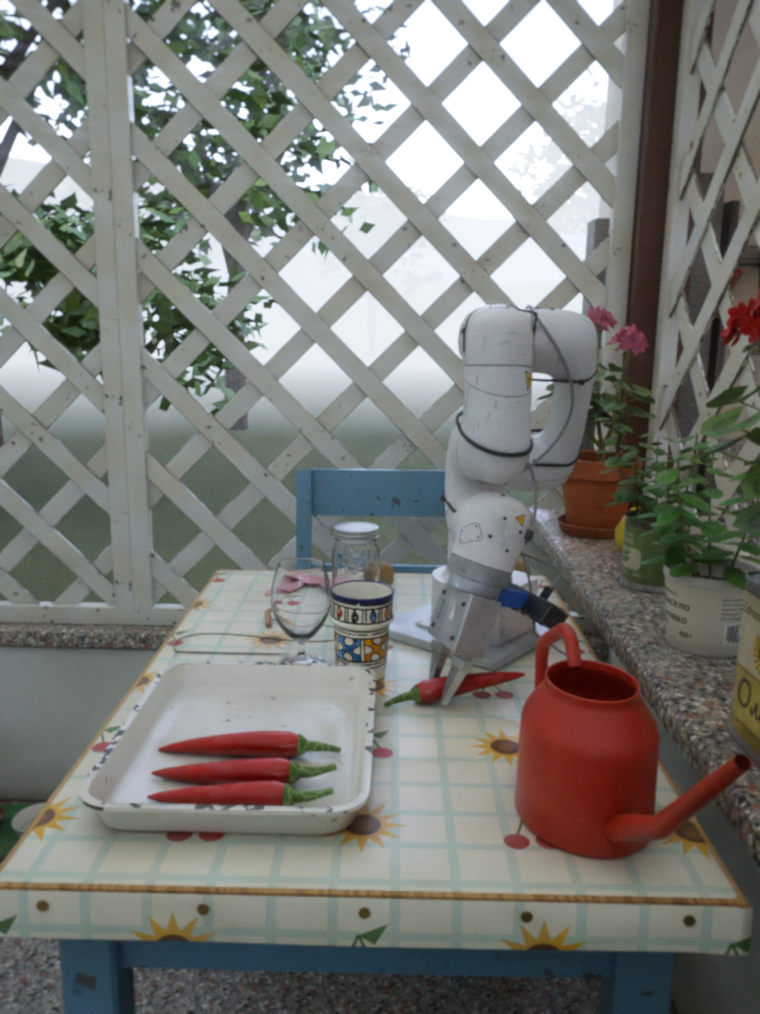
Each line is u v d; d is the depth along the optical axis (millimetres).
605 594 1297
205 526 1985
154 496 1979
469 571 958
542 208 1828
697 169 1750
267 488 1963
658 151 1743
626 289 1845
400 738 914
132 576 2004
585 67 1766
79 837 729
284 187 1820
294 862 699
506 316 924
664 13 1688
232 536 1989
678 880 684
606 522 1639
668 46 1701
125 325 1878
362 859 705
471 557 958
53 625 2023
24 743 2055
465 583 965
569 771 702
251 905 665
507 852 717
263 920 666
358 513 1812
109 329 1880
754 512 773
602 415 1633
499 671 1097
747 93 1390
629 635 1123
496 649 1134
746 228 1384
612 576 1393
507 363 925
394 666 1108
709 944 664
